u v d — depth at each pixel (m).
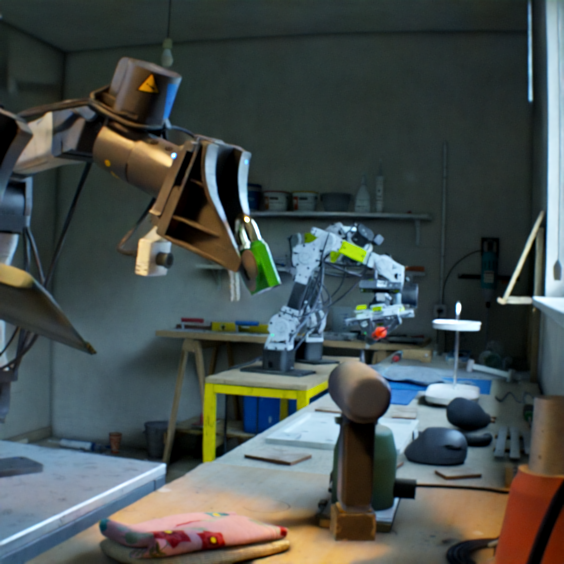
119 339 4.993
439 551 0.902
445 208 4.440
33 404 4.930
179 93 4.876
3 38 4.415
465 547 0.900
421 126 4.473
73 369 5.087
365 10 4.147
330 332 4.309
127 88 0.781
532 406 1.956
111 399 5.012
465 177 4.407
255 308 4.747
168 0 4.074
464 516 1.044
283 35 4.678
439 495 1.152
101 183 5.025
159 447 4.679
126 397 4.983
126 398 4.983
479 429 1.795
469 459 1.484
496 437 1.685
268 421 4.261
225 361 4.800
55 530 0.916
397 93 4.508
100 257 5.027
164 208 0.782
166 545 0.787
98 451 4.802
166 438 4.289
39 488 1.030
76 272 5.076
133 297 4.964
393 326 2.309
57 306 0.577
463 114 4.406
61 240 0.975
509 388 2.511
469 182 4.402
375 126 4.545
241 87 4.765
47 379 5.087
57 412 5.124
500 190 4.354
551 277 2.577
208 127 4.824
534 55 3.944
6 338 4.631
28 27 4.524
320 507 1.024
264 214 4.510
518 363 3.309
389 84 4.520
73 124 0.828
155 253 0.804
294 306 2.469
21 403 4.797
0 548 0.803
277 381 2.311
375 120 4.545
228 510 1.051
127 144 0.793
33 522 0.884
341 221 4.603
